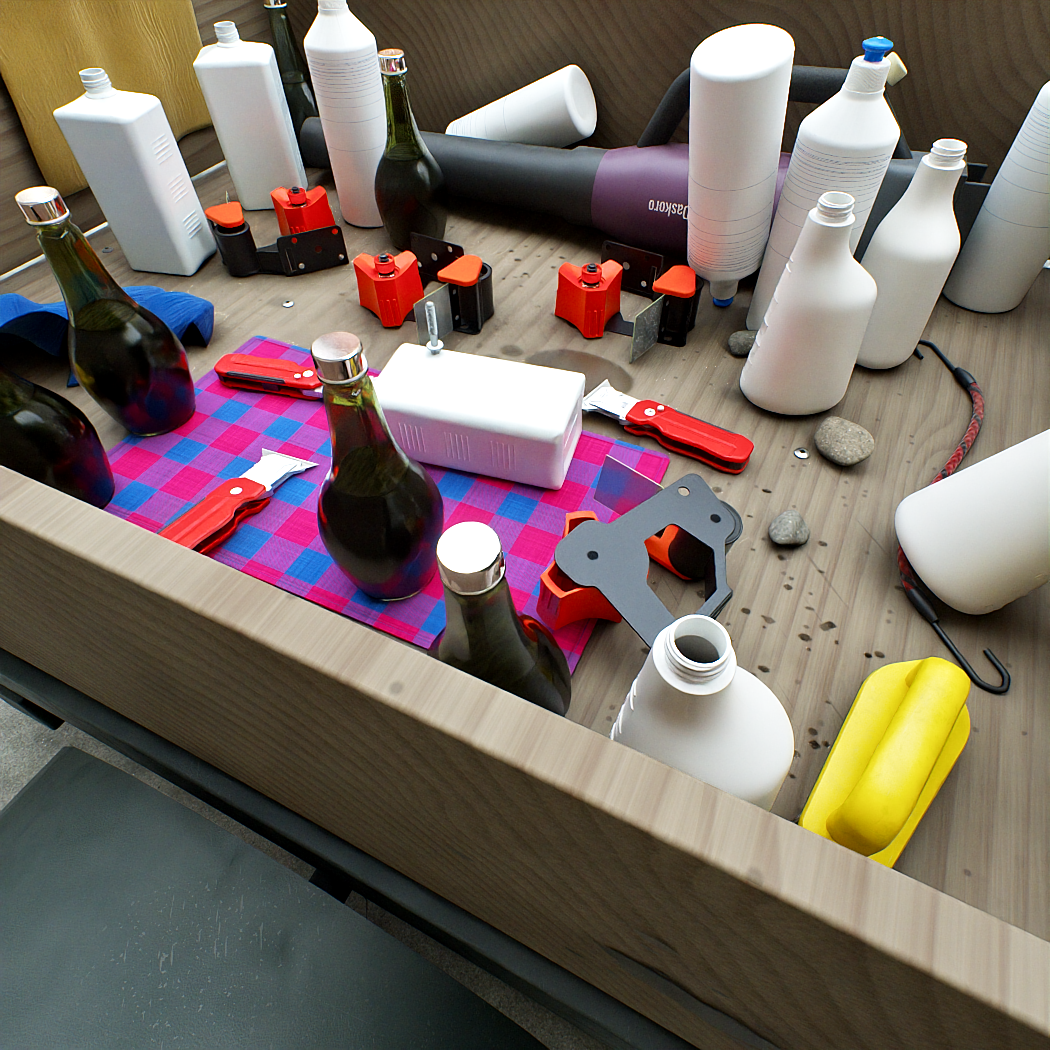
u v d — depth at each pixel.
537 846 0.212
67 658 0.384
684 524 0.486
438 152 0.907
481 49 0.946
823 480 0.607
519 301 0.810
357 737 0.219
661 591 0.530
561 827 0.187
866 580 0.534
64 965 0.366
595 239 0.907
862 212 0.627
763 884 0.151
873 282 0.580
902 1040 0.178
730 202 0.647
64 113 0.729
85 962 0.365
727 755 0.301
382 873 0.417
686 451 0.625
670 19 0.824
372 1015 0.380
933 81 0.757
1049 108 0.643
